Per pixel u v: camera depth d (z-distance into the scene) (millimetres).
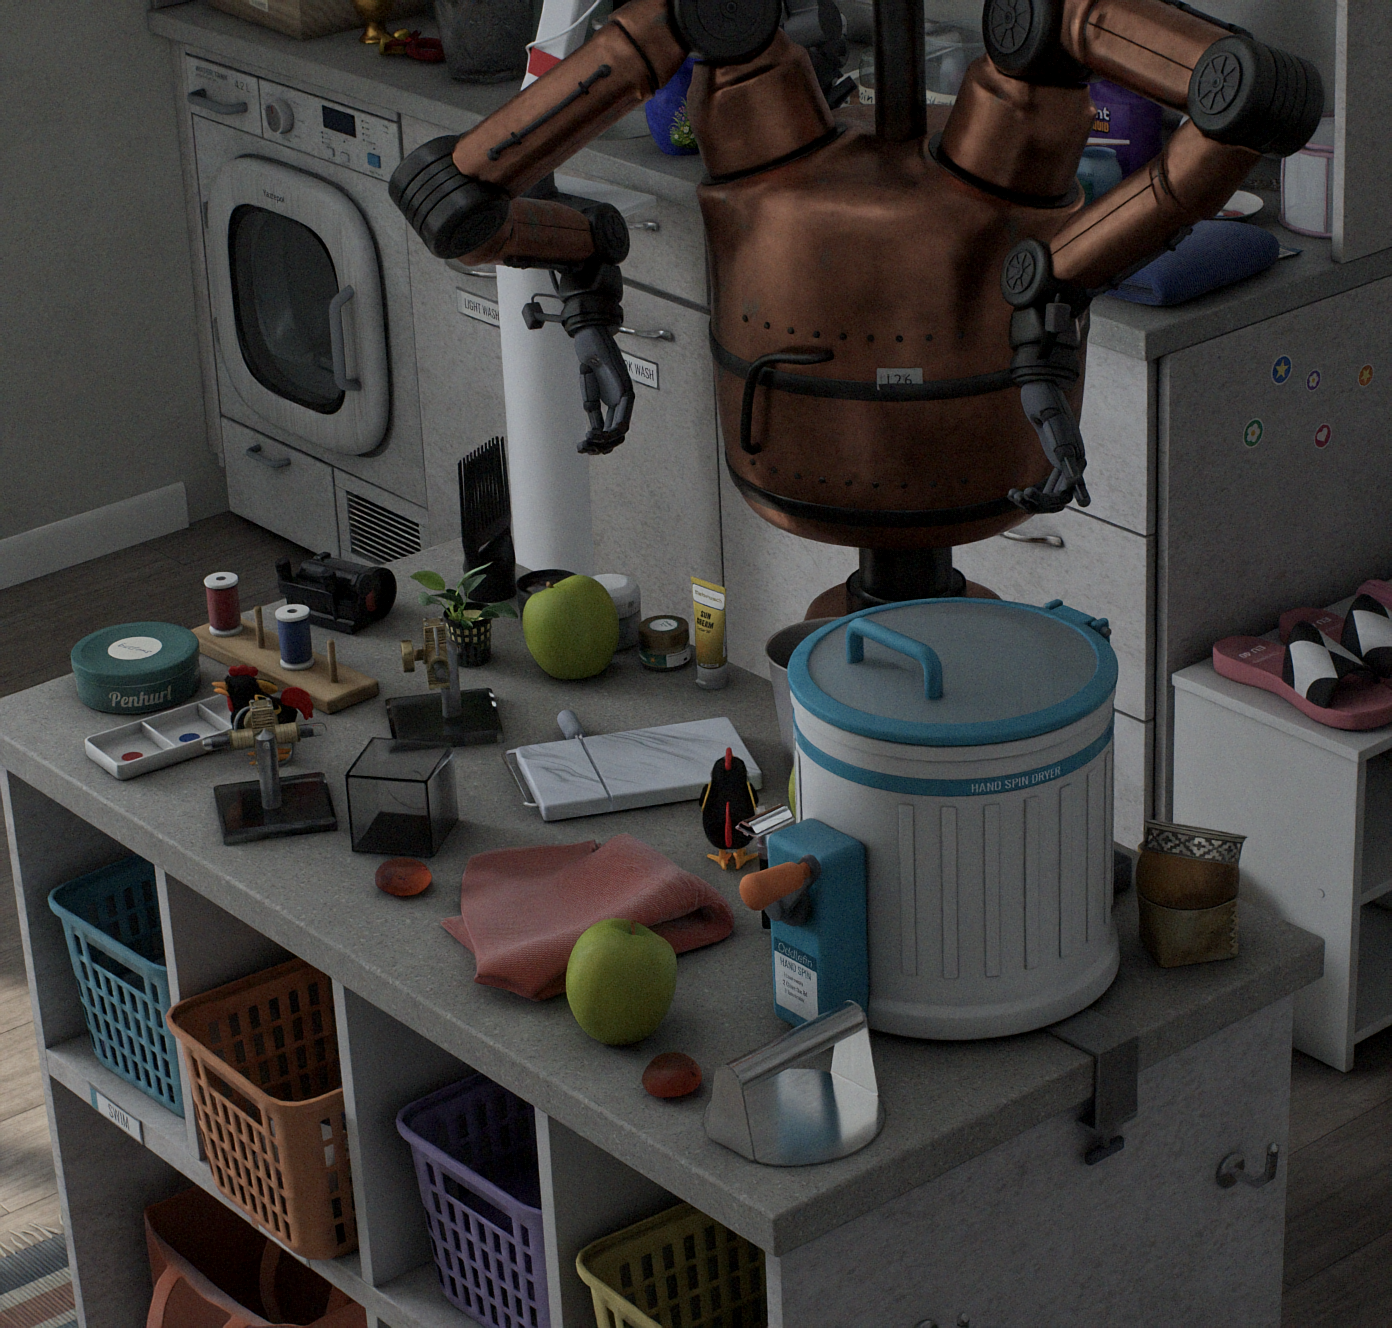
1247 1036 3103
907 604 3069
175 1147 3588
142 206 6167
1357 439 4770
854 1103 2892
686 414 5258
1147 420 4523
